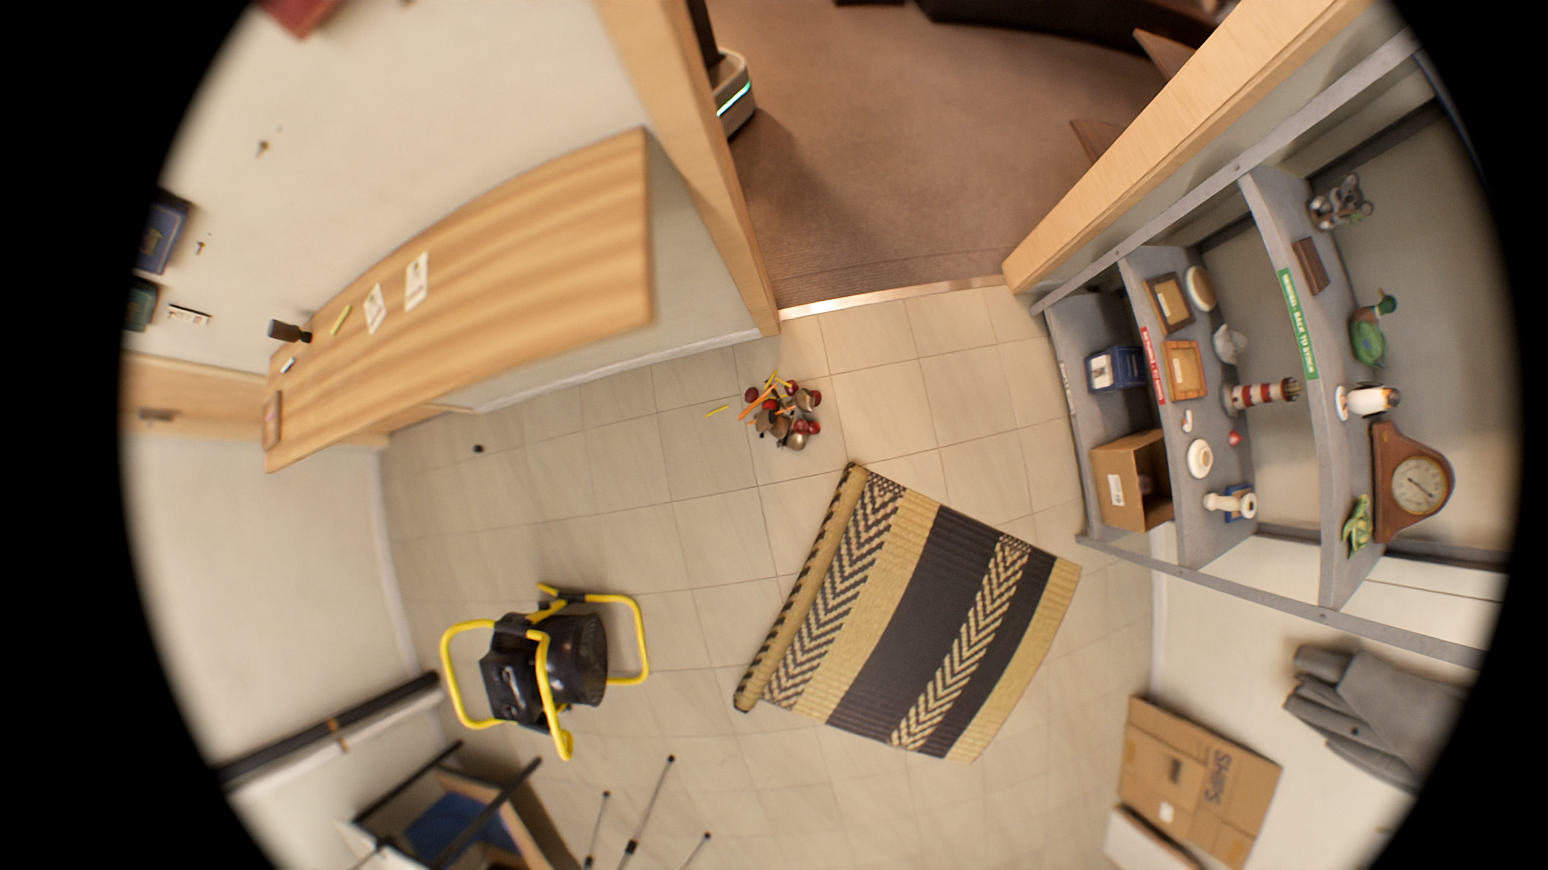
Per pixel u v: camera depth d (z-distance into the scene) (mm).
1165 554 1078
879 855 1029
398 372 320
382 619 991
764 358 1215
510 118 265
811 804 1063
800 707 1104
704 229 599
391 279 333
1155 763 880
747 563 1156
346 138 164
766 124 1306
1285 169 416
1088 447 1067
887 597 1143
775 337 1221
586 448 1190
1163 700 1009
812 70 1339
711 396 1204
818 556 1085
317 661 605
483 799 811
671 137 367
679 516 1169
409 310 327
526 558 1151
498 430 1195
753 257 728
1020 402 1201
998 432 1192
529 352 320
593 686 894
